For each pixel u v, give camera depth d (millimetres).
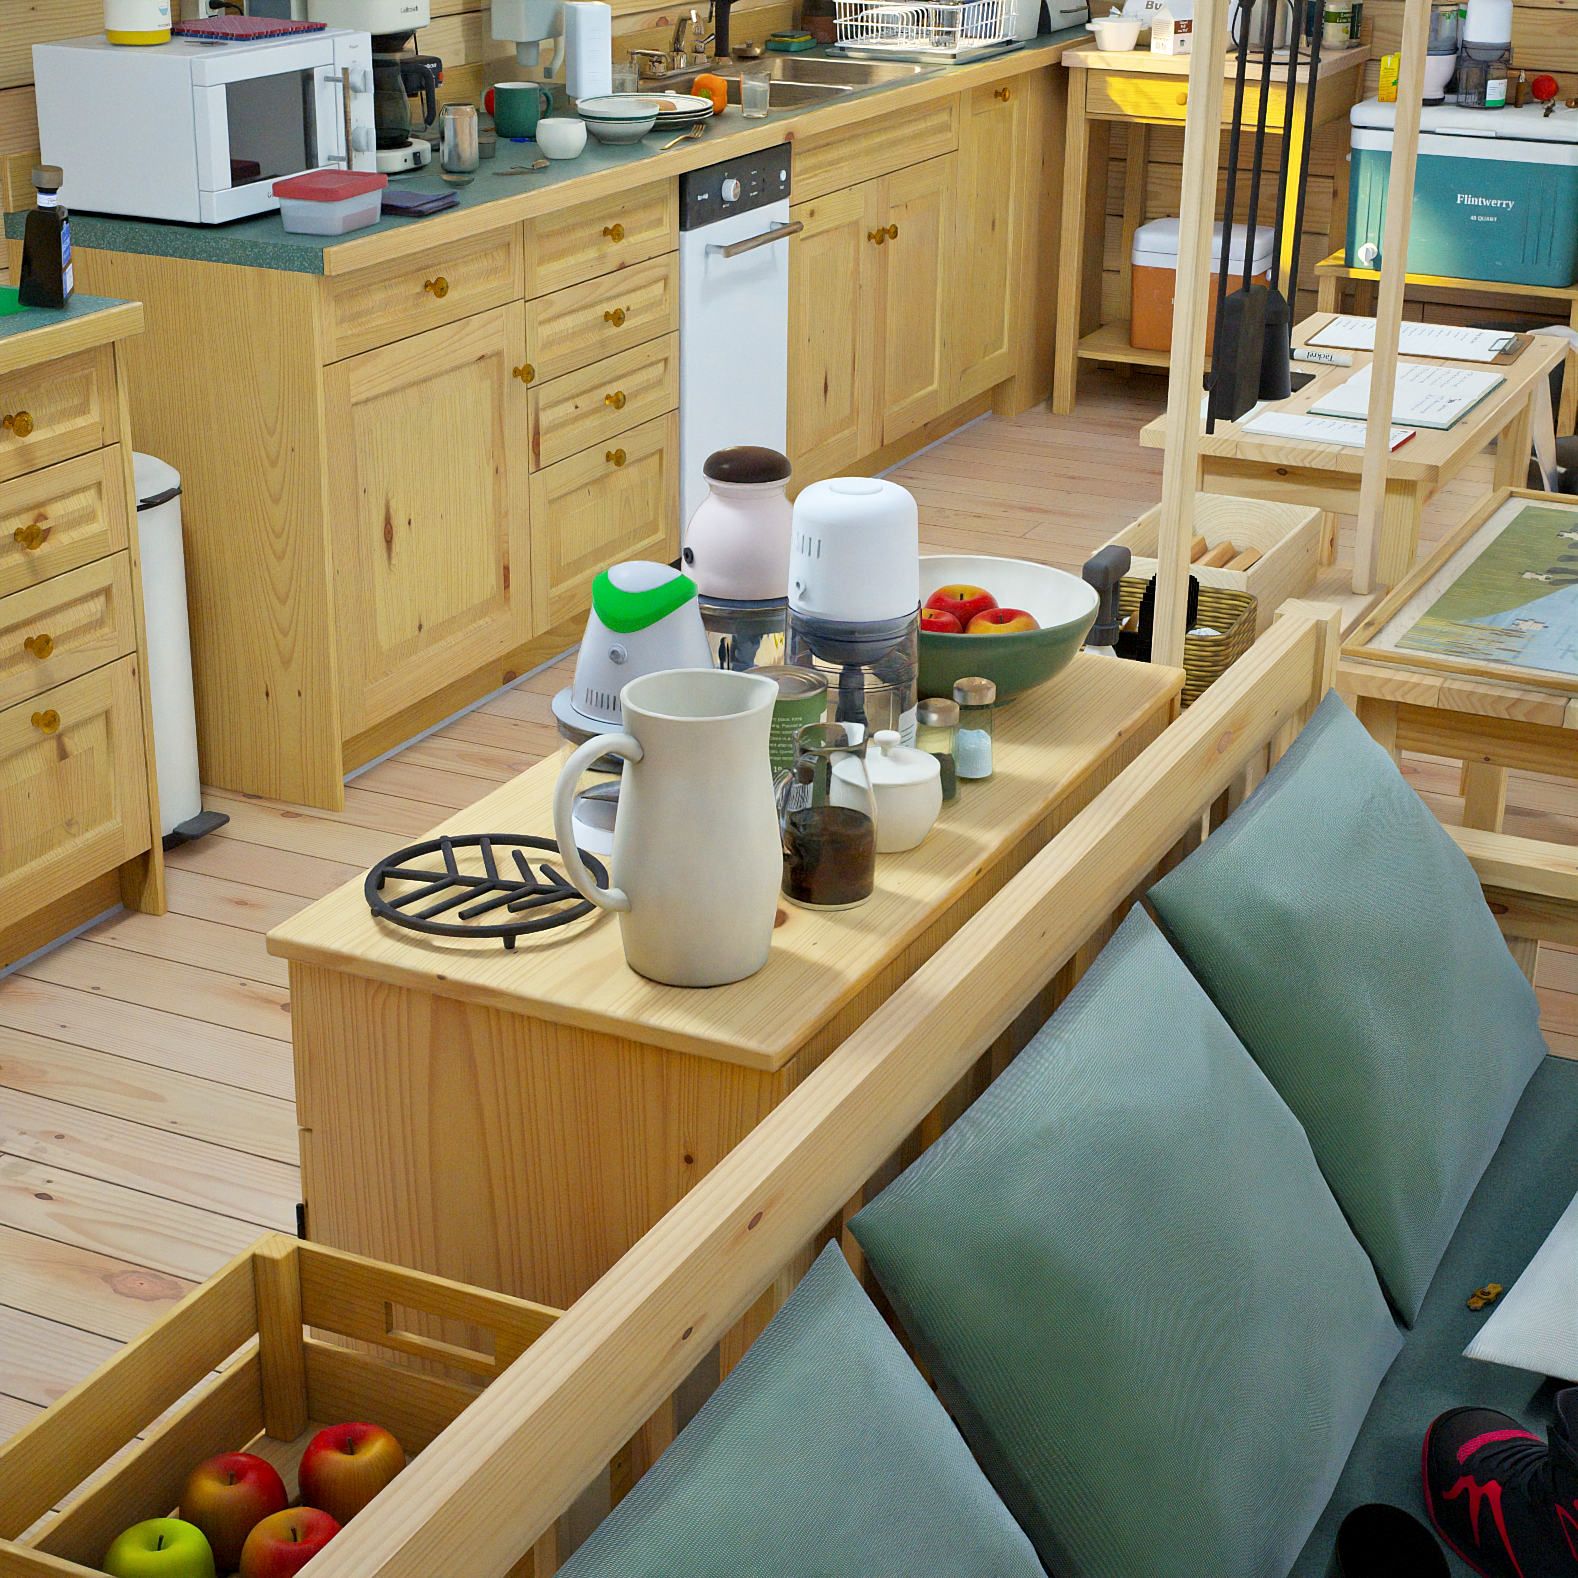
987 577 2620
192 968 3868
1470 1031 2411
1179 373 2673
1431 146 6439
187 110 4122
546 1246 2030
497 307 4601
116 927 3994
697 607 2159
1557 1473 1847
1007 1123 1849
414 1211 2076
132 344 4287
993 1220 1772
